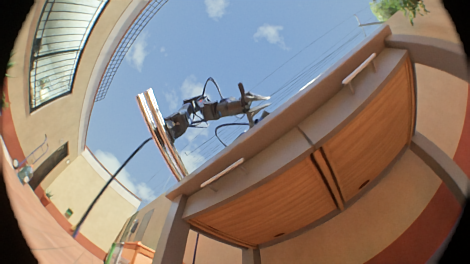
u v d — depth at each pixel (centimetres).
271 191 32.7
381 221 27.5
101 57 171.8
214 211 36.5
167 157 43.8
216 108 56.3
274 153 32.5
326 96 31.1
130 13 149.4
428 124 23.8
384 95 21.5
